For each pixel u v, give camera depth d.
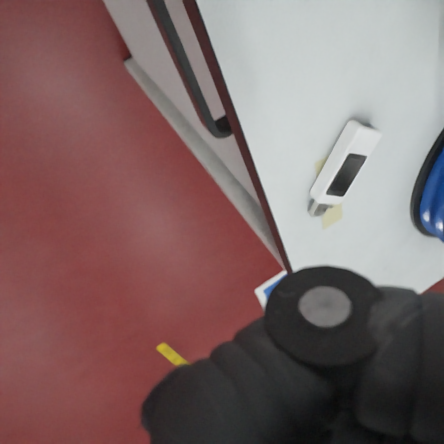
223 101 0.215
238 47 0.185
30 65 0.958
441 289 3.460
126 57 1.053
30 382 1.639
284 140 0.235
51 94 1.019
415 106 0.275
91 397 1.911
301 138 0.241
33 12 0.899
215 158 0.717
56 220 1.245
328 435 0.058
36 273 1.329
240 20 0.178
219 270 1.795
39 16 0.909
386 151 0.290
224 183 0.673
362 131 0.245
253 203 0.629
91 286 1.482
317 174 0.268
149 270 1.579
